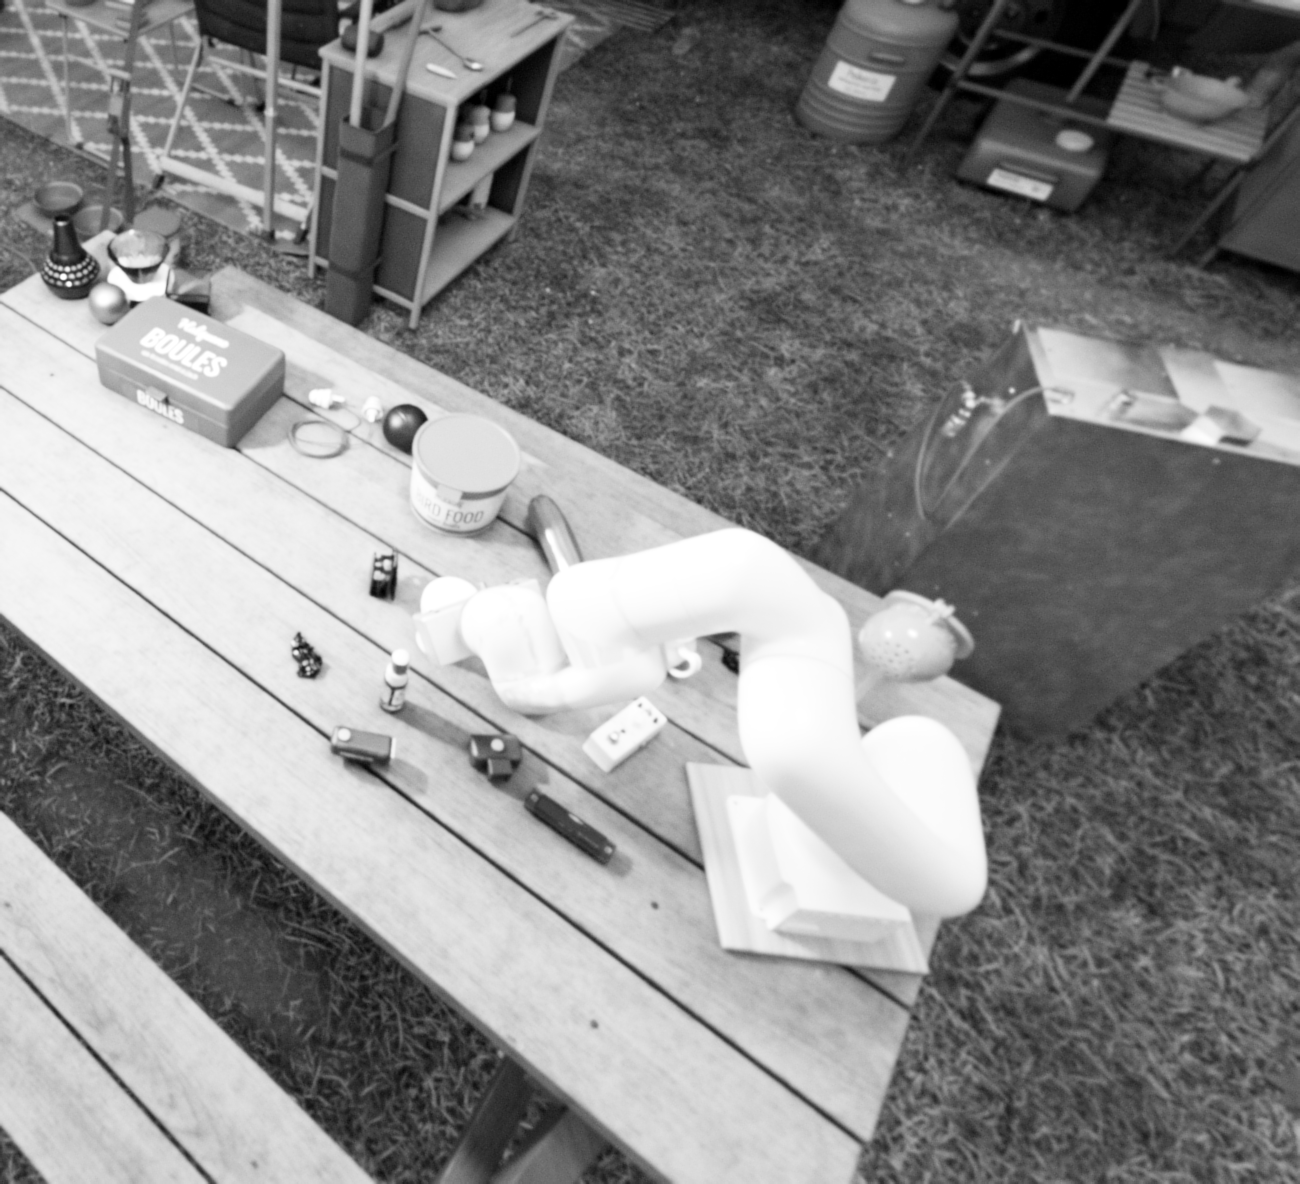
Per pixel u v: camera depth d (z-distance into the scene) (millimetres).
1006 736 1903
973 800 800
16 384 1561
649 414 2549
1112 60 3217
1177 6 3147
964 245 3079
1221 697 1976
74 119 3636
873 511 1885
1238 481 1369
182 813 1800
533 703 890
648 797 1088
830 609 767
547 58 2649
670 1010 940
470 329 2791
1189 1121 1477
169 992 1214
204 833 1783
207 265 3006
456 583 1183
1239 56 4006
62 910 1282
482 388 2607
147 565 1311
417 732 1143
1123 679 1698
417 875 1029
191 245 3074
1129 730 1926
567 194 3282
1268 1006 1586
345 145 2391
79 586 1288
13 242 3090
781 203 3249
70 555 1323
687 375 2642
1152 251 3034
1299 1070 1522
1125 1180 1428
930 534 1642
